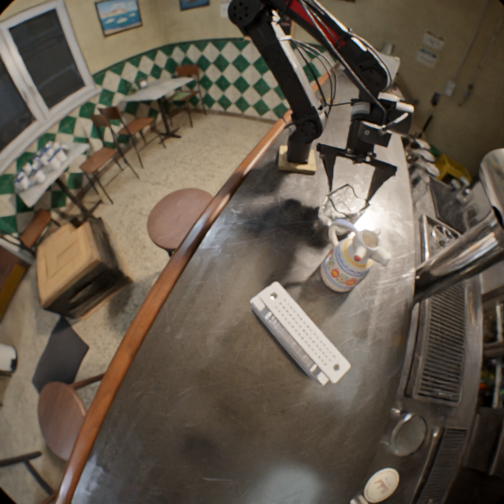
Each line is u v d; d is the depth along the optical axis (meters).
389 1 0.698
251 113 2.467
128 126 1.802
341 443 0.200
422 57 0.978
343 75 1.054
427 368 0.337
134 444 0.188
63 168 1.036
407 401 0.326
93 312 1.245
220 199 0.404
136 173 1.912
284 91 0.316
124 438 0.191
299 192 0.422
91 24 0.827
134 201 1.799
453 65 0.846
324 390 0.243
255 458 0.194
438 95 1.143
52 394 0.401
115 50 1.267
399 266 0.339
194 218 0.773
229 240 0.362
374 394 0.233
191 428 0.213
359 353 0.267
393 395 0.229
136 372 0.247
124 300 1.322
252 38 0.242
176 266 0.332
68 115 1.256
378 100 0.240
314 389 0.244
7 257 1.101
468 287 0.461
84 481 0.129
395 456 0.259
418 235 0.558
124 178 1.986
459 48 0.680
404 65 1.148
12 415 0.640
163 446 0.194
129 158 2.184
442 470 0.199
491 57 0.516
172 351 0.268
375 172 0.341
